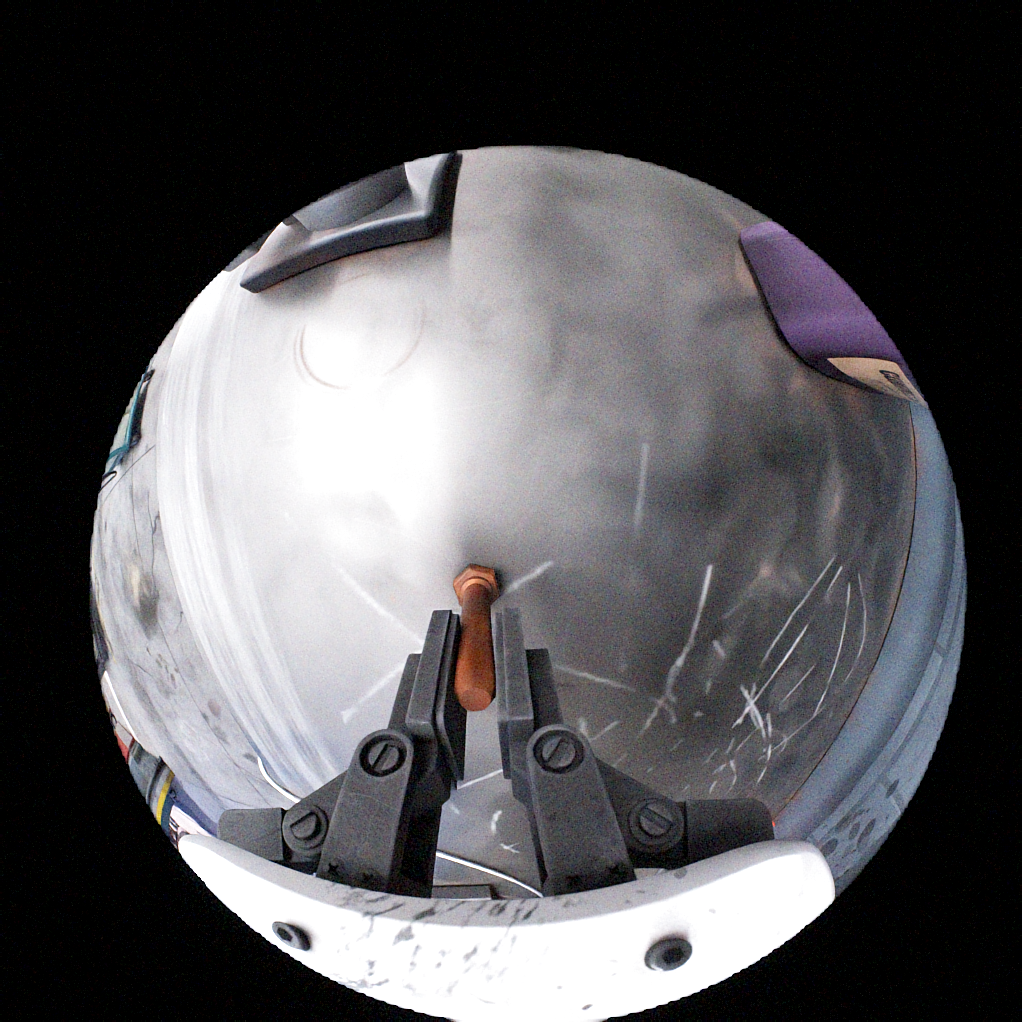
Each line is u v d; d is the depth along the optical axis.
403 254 0.074
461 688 0.065
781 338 0.102
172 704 1.061
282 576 0.116
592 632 0.148
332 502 0.109
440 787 0.057
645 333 0.100
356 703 0.145
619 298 0.093
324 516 0.110
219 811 1.512
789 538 0.147
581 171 0.056
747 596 0.156
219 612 0.115
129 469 0.567
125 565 0.723
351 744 0.155
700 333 0.101
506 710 0.059
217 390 0.078
